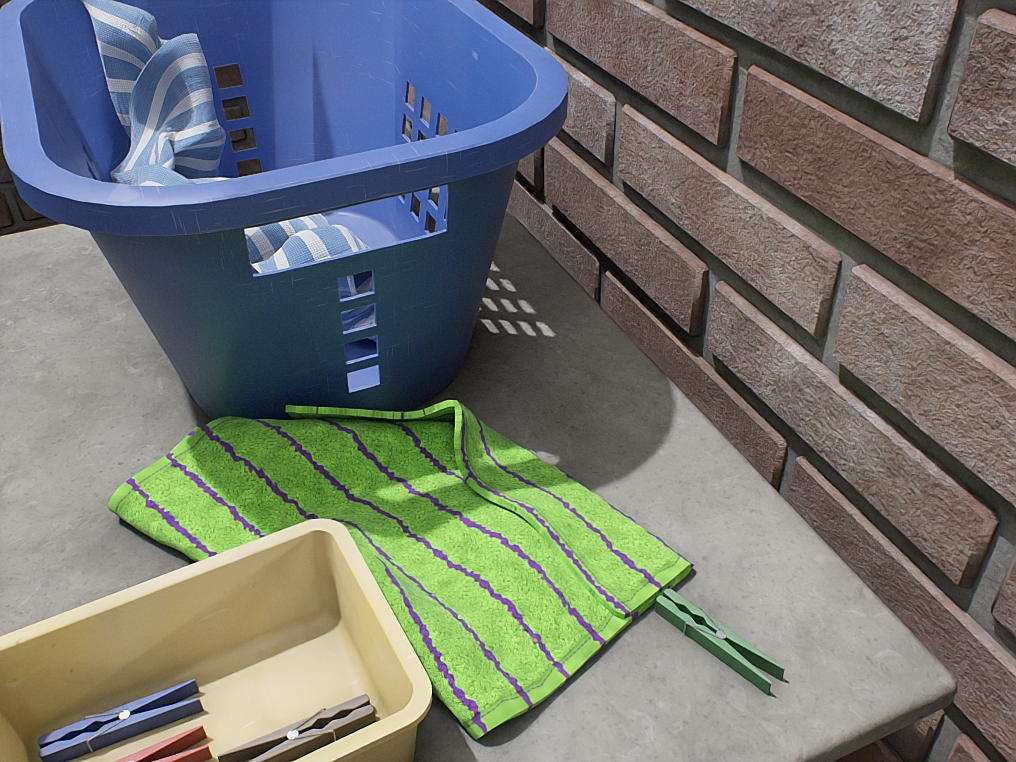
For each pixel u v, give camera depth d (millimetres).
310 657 492
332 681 480
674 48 603
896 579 544
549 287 766
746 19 532
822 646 496
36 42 675
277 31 798
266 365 564
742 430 653
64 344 718
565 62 754
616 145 718
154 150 715
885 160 466
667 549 536
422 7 714
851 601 518
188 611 469
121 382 681
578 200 785
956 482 484
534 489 567
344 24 797
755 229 577
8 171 1521
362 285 698
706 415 693
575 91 744
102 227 456
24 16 669
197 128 720
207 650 486
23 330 733
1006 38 384
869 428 529
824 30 479
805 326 558
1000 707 495
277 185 456
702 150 615
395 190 482
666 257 678
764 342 599
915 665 486
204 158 738
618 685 480
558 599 505
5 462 618
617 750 452
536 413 645
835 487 581
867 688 476
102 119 741
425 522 556
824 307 540
